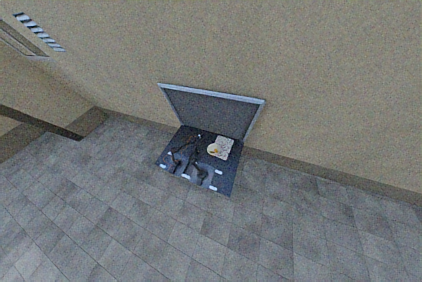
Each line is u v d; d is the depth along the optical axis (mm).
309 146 1422
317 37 574
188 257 1664
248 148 2160
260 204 1975
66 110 2834
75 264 1718
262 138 1657
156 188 2292
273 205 1948
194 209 2020
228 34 699
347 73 656
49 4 927
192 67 1006
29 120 2350
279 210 1899
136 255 1726
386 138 932
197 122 1880
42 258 1789
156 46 945
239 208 1968
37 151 3184
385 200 1837
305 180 2133
